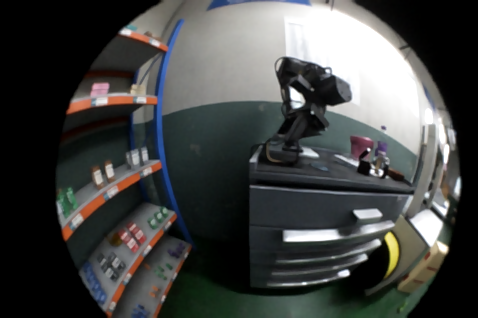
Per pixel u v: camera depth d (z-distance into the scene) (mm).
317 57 356
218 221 908
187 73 455
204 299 481
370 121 460
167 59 276
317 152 520
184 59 397
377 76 279
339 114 496
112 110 190
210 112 573
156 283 381
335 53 306
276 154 380
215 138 636
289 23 235
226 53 399
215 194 796
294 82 209
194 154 689
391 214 231
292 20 212
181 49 345
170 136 648
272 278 438
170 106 556
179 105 555
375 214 207
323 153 516
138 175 368
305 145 602
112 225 329
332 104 203
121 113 296
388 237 328
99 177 150
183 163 724
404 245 203
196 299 461
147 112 568
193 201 853
